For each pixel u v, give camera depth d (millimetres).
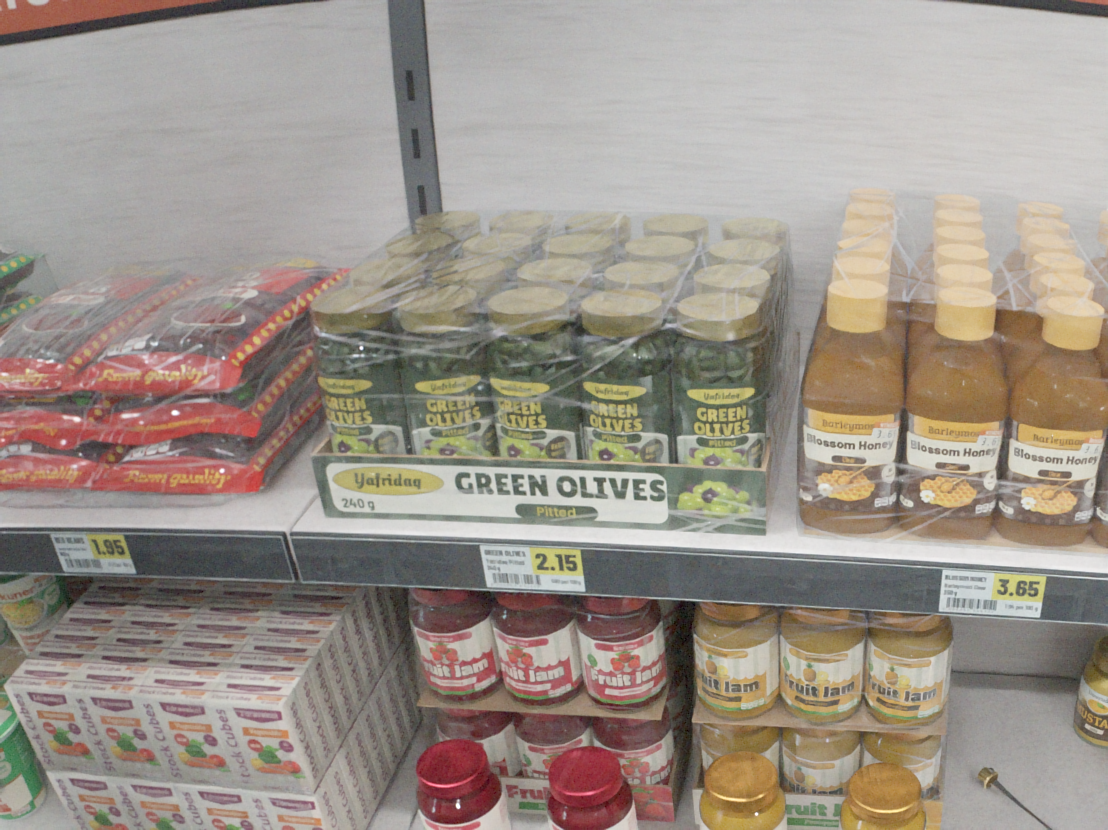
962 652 1204
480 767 870
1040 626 1184
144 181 833
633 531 744
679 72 823
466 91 819
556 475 716
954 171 884
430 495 721
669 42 807
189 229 867
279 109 810
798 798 985
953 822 1035
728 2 790
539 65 811
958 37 814
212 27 756
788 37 810
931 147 871
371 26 776
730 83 831
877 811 877
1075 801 1072
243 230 875
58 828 901
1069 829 1042
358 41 782
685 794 1030
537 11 783
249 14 754
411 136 835
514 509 731
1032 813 1046
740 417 705
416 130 832
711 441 709
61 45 740
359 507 724
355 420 686
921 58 824
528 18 786
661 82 827
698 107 842
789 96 840
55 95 768
